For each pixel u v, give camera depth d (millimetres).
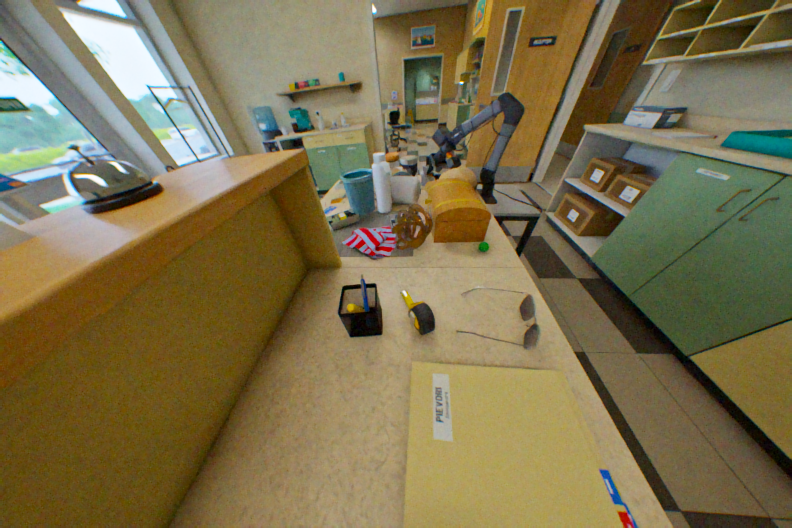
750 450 677
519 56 1935
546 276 1456
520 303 458
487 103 2260
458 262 583
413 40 6625
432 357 384
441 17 6180
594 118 3044
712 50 917
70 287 112
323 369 383
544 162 2625
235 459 285
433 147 5126
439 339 411
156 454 229
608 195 1371
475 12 5172
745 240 698
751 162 674
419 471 252
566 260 1565
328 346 420
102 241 147
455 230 623
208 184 249
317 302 514
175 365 255
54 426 158
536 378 322
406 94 9964
